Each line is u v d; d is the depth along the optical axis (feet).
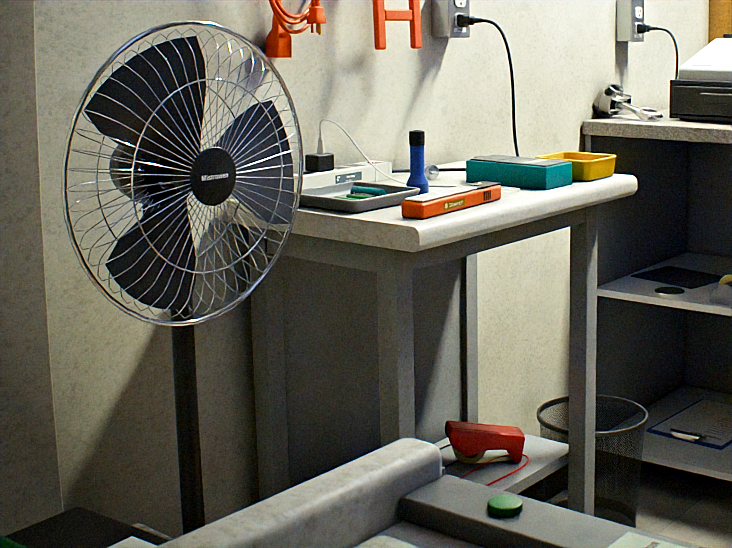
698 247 10.560
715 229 10.441
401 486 1.871
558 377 8.977
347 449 6.653
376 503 1.819
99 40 5.328
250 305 6.221
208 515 6.007
